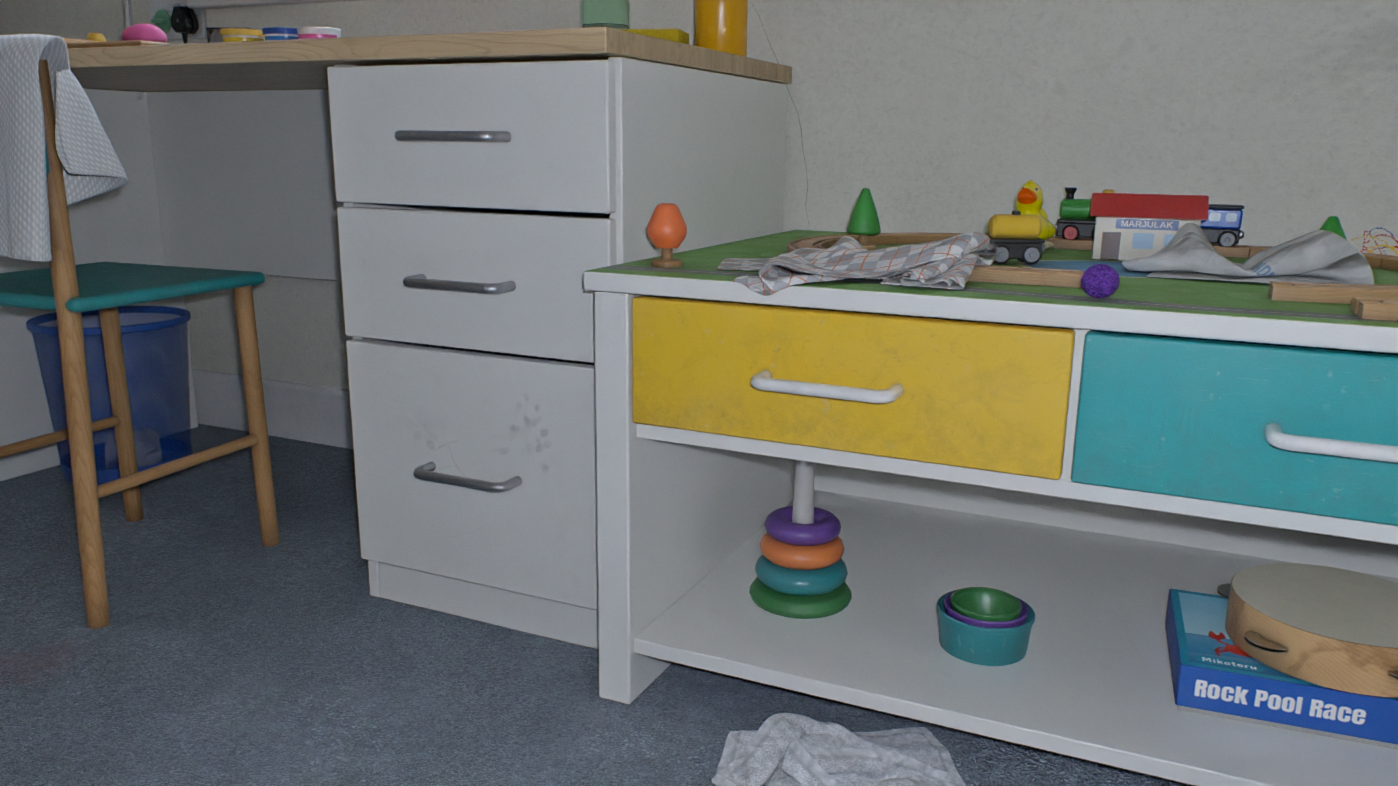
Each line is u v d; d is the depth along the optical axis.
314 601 1.397
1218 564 1.358
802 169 1.590
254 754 1.048
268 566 1.510
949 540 1.430
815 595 1.202
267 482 1.563
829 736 1.023
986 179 1.480
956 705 1.006
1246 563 1.363
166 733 1.083
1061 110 1.420
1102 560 1.367
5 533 1.624
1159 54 1.357
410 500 1.324
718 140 1.341
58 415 1.915
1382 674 0.928
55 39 1.158
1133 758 0.931
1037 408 0.894
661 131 1.195
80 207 1.948
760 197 1.494
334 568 1.506
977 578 1.305
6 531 1.632
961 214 1.505
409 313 1.261
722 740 1.082
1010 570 1.331
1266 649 0.971
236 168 1.985
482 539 1.287
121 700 1.145
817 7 1.530
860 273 0.986
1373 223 1.297
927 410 0.935
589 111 1.102
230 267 2.046
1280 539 1.371
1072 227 1.330
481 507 1.277
